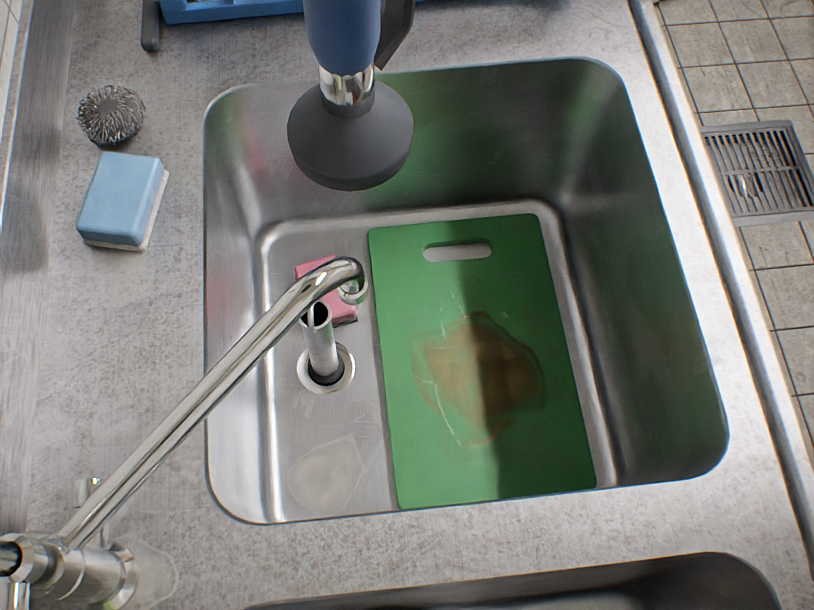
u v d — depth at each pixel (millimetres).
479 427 923
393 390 946
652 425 796
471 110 882
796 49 1945
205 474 633
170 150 775
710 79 1906
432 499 888
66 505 623
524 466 901
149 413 656
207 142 789
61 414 657
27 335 658
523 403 935
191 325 691
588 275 958
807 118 1848
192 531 612
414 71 815
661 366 762
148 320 694
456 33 833
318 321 873
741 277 684
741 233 1716
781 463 623
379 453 927
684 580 703
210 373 500
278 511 898
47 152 743
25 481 625
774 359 650
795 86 1892
